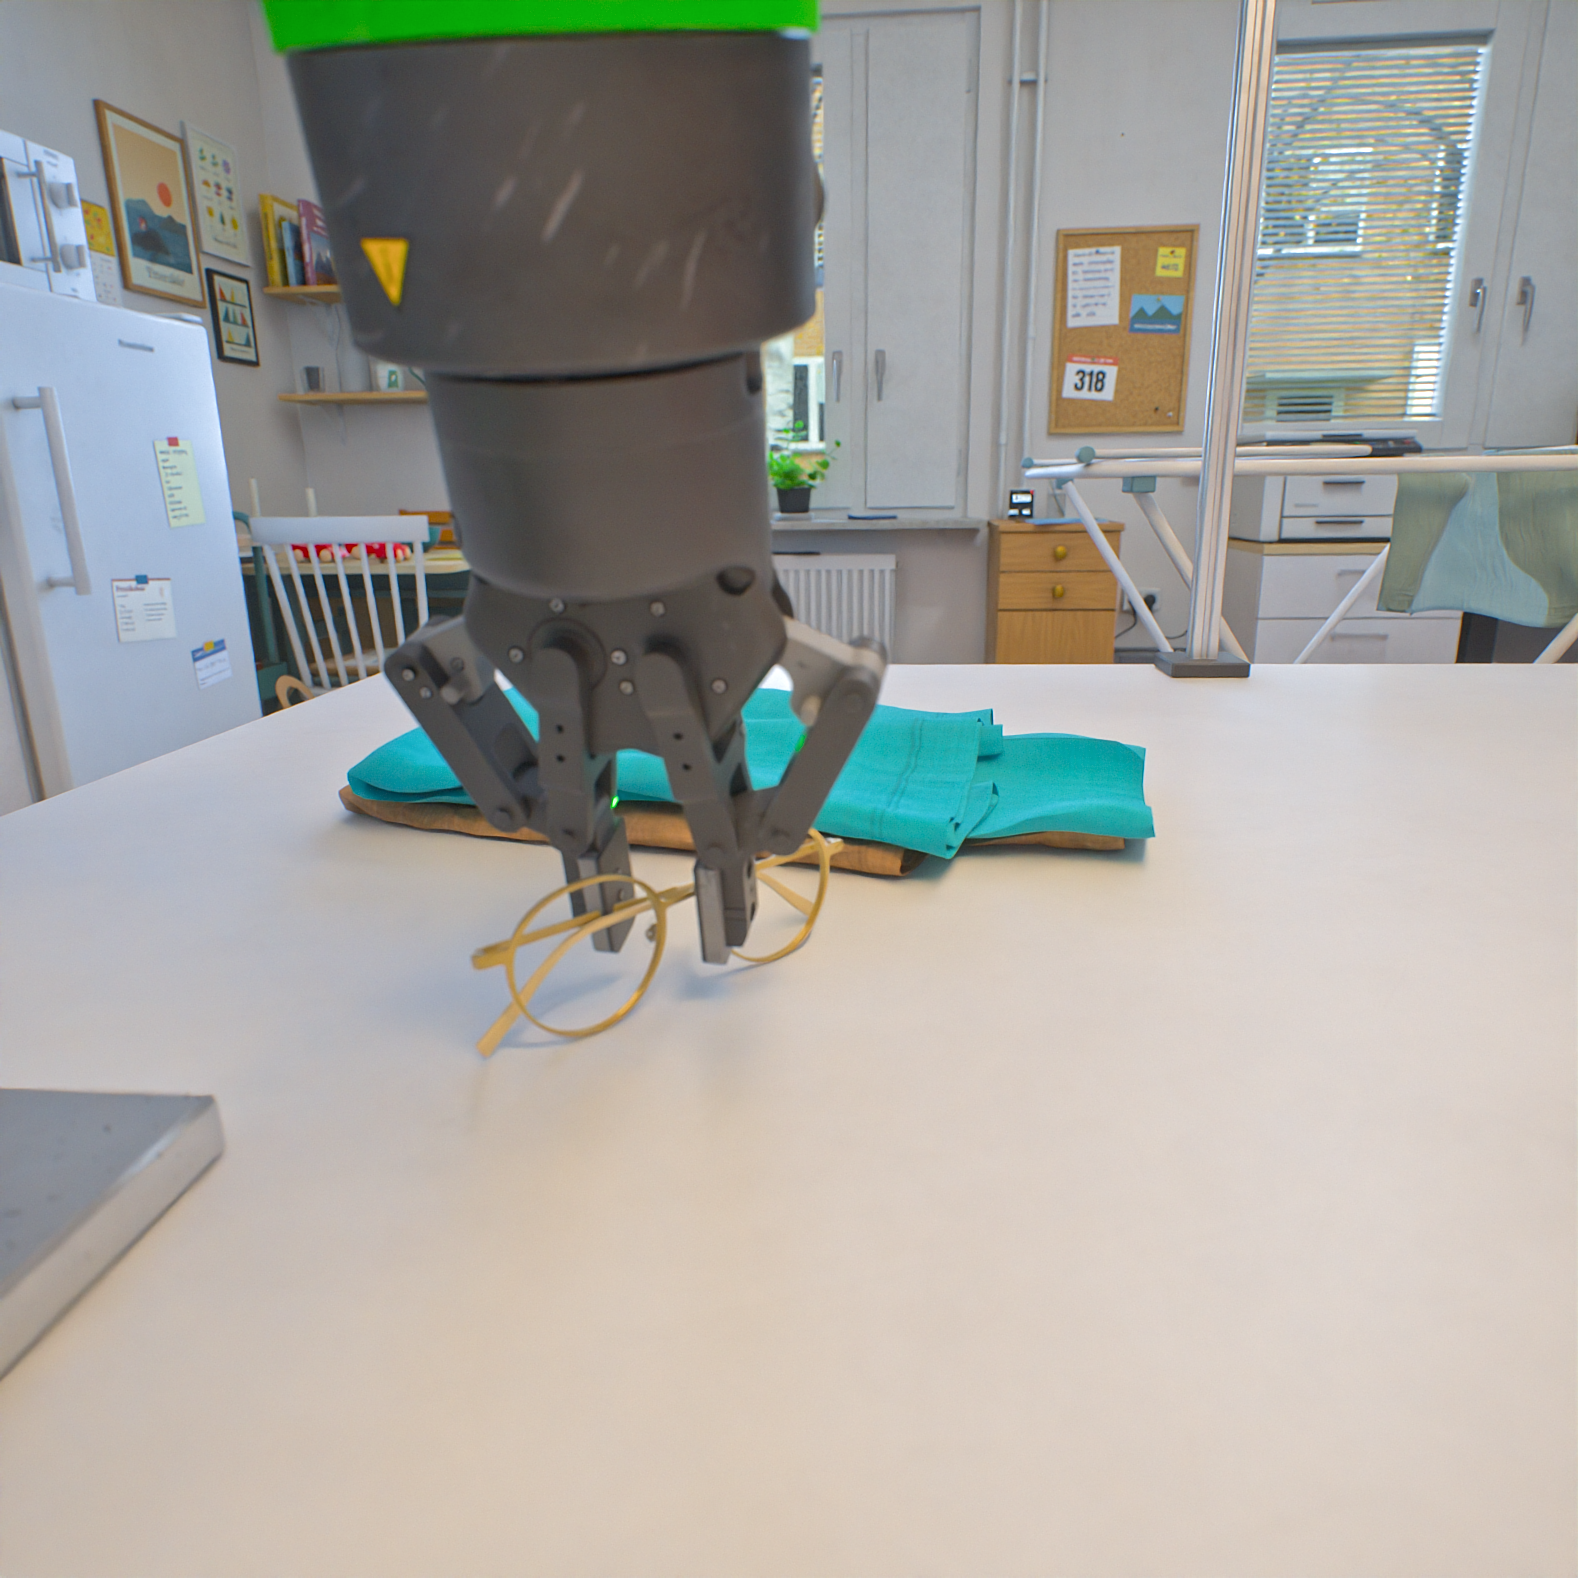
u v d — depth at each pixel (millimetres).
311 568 2691
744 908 314
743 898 311
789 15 191
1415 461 1023
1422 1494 168
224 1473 175
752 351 242
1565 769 577
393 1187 245
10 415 1593
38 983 351
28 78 2424
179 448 1967
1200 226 3152
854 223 3262
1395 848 459
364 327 210
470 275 191
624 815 469
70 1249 209
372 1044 309
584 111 178
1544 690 787
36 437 1642
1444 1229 227
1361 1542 160
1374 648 2899
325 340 3467
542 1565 159
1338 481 2849
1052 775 522
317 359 3485
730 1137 262
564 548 229
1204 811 513
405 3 169
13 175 1796
